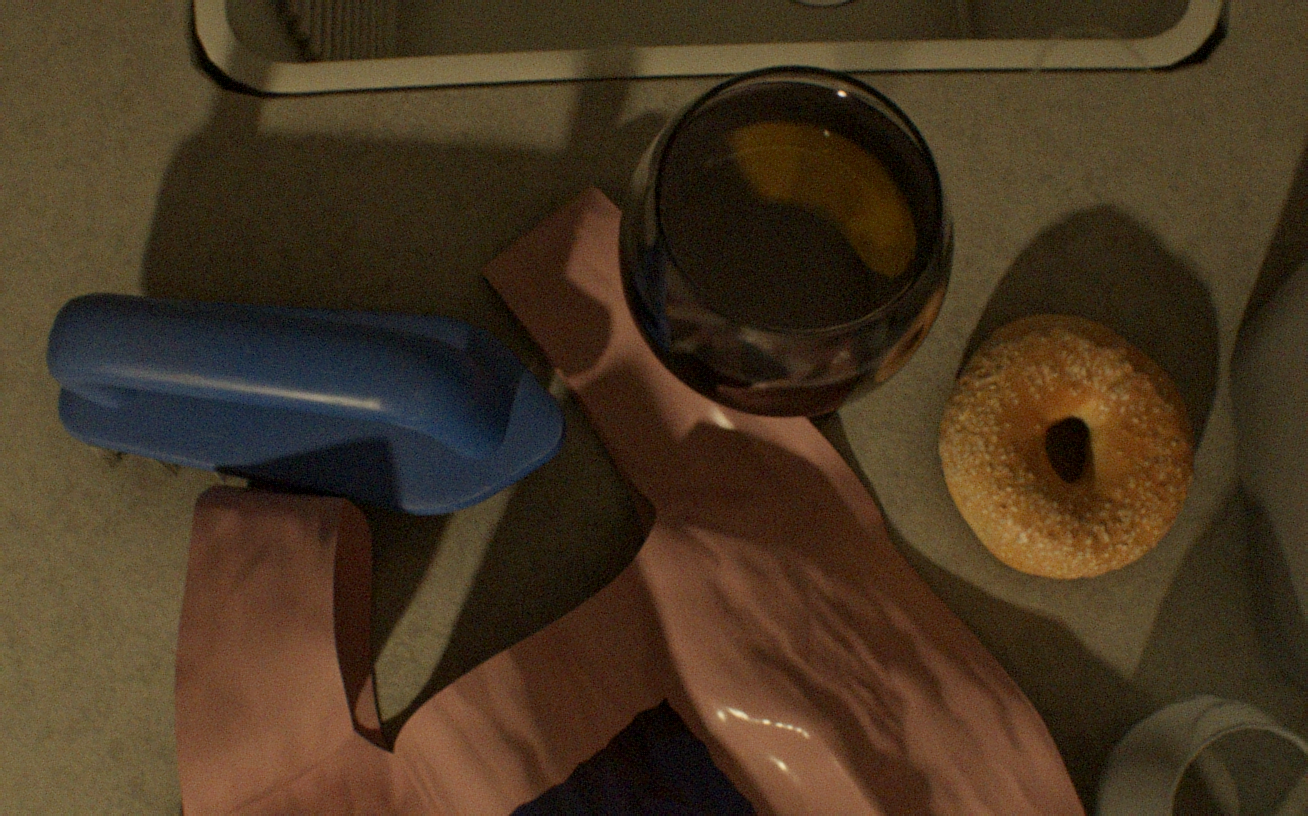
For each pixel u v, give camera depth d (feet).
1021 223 1.587
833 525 1.481
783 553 1.441
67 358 1.280
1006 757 1.410
